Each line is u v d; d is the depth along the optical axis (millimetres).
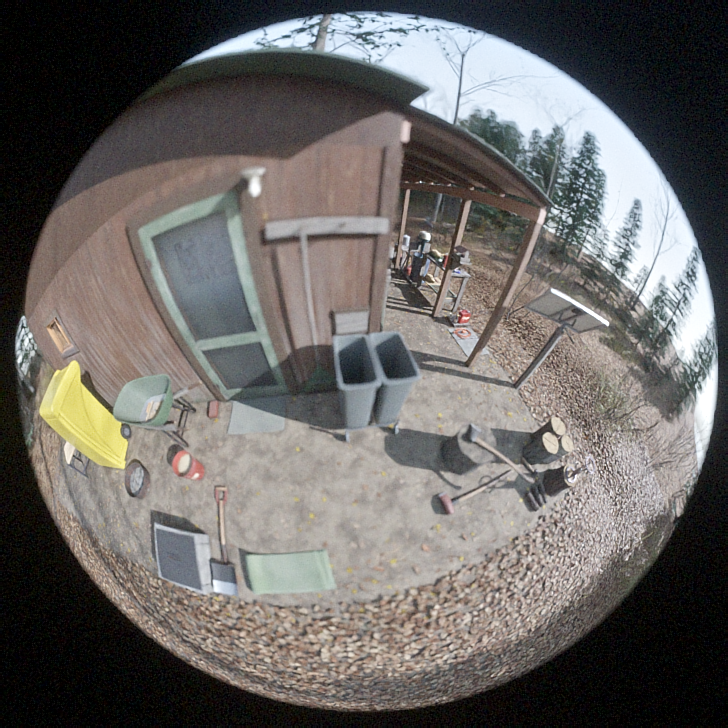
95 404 902
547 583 684
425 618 724
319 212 994
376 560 1147
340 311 1546
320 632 606
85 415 698
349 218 1025
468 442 1553
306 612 735
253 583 818
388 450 1843
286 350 1736
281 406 2073
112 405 1534
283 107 440
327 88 393
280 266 1188
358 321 1657
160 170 410
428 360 2698
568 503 1264
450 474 1682
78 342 717
